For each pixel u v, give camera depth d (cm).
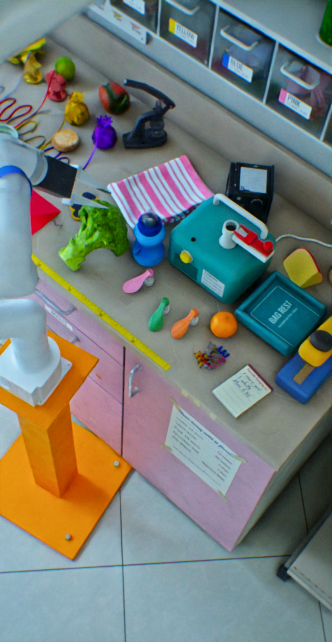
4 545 229.1
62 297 180.9
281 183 186.9
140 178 188.0
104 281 173.4
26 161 141.4
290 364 160.5
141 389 185.0
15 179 133.4
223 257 163.5
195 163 194.3
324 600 211.3
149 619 221.3
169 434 192.2
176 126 200.6
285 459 154.2
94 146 194.7
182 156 192.0
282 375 159.0
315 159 176.5
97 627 219.1
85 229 173.0
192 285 174.6
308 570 215.2
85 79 207.2
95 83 206.7
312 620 224.5
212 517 213.0
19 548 229.0
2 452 244.2
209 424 169.9
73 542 229.9
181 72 188.8
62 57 203.2
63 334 198.0
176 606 223.7
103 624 219.6
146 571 228.3
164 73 190.4
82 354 178.6
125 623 220.2
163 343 166.1
